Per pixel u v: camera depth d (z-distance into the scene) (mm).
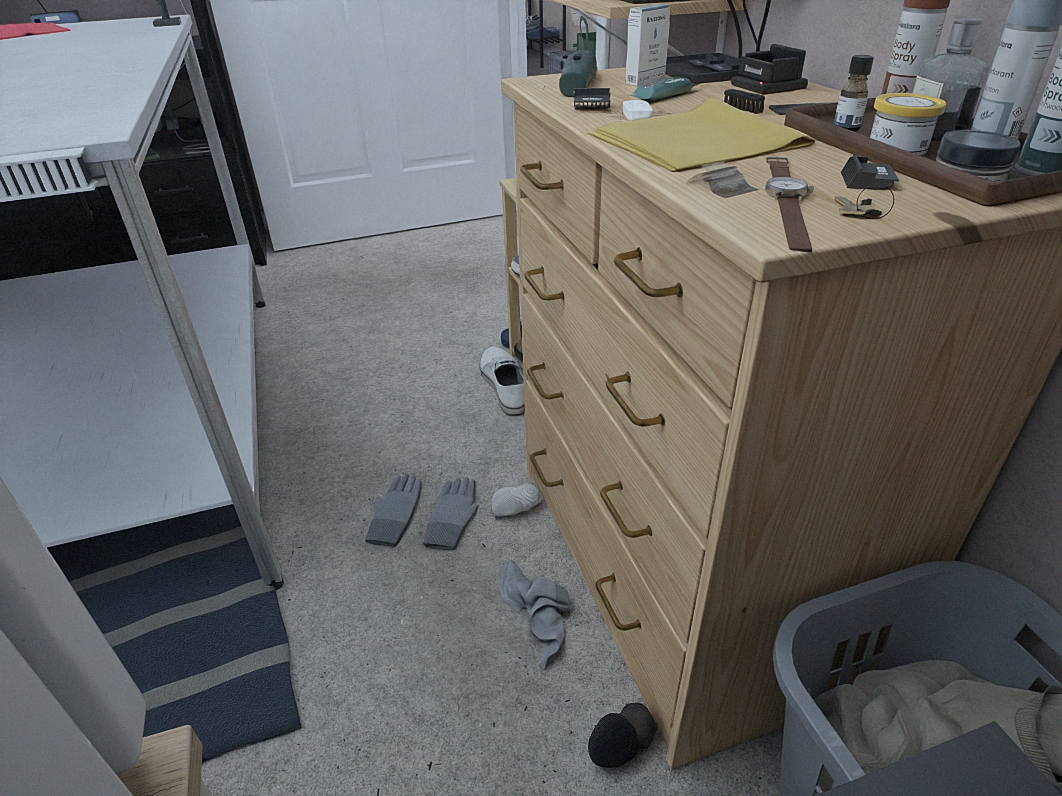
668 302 748
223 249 2151
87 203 2265
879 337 654
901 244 581
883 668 965
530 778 1059
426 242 2725
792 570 844
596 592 1298
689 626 880
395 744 1106
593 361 1015
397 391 1903
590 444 1109
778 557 817
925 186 669
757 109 897
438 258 2601
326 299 2353
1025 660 862
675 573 885
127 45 1441
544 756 1085
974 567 892
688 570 844
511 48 2594
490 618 1297
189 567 1402
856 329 637
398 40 2419
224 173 2049
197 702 1162
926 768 458
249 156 2703
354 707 1159
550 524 1488
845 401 692
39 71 1230
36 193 820
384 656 1236
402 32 2410
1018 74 674
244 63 2292
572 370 1119
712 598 820
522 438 1726
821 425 701
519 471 1627
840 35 1002
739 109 918
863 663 940
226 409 1467
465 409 1829
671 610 924
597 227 911
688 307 708
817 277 585
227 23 2214
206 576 1382
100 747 325
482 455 1677
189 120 2481
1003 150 629
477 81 2588
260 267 2573
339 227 2709
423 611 1313
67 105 1004
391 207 2738
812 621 848
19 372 1603
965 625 919
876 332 649
